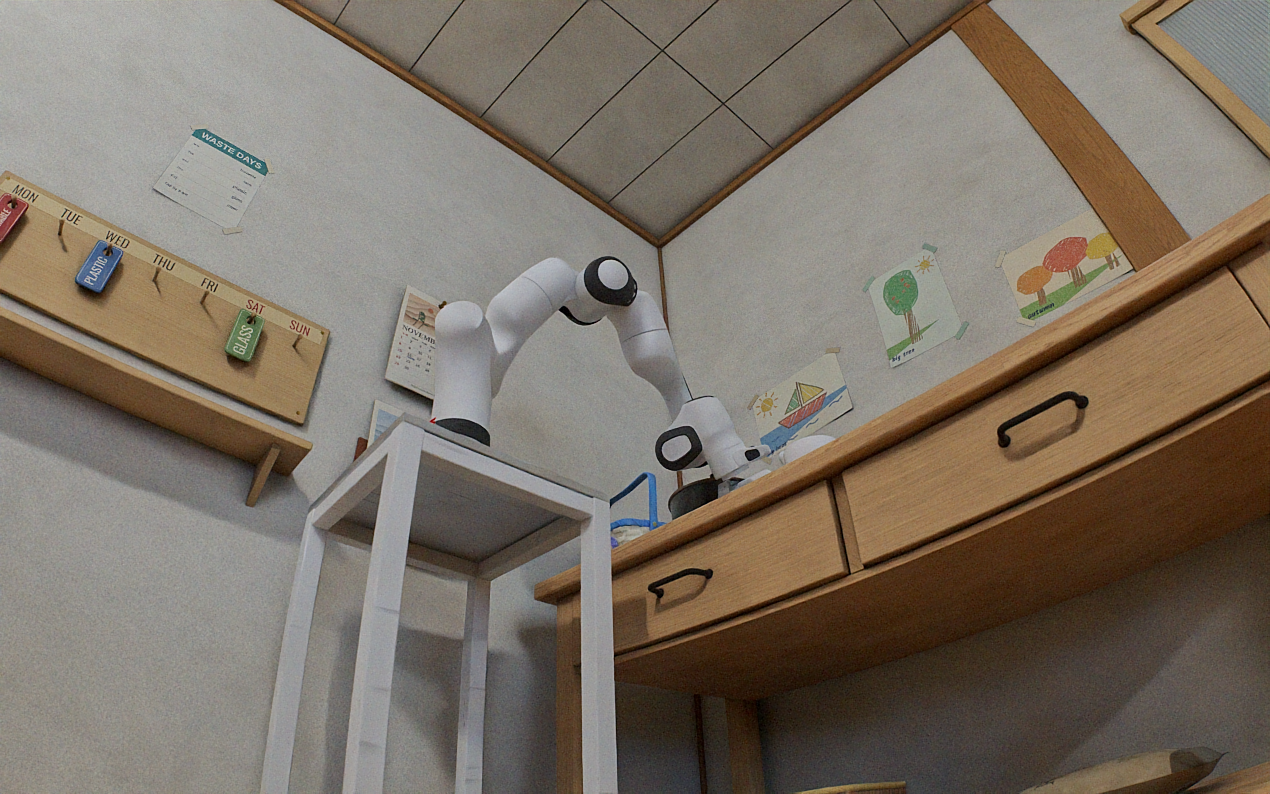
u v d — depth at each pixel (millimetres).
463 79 2234
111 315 1130
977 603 1088
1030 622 1243
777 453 1960
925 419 926
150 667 936
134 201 1275
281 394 1347
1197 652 972
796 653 1242
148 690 915
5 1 1163
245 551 1157
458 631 1407
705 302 2500
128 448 1072
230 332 1317
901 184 1994
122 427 1079
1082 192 1496
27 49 1178
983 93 1866
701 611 1113
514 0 2014
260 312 1392
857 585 952
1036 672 1190
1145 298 733
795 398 1990
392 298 1717
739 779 1488
